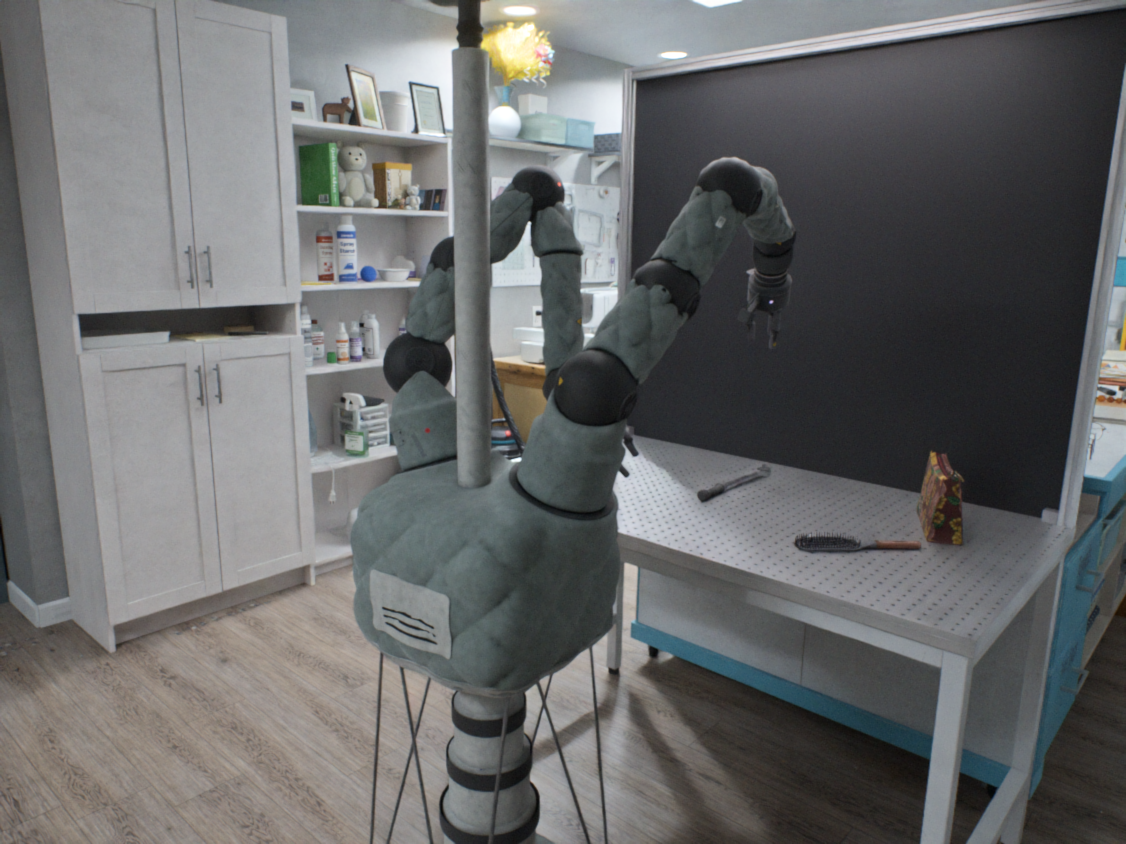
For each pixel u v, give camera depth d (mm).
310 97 3188
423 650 1190
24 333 2768
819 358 2075
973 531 1702
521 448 3833
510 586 1117
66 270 2496
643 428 2485
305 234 3459
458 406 1232
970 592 1403
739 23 3918
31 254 2695
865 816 2018
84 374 2558
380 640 1257
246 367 2958
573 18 3863
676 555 1589
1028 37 1670
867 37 1858
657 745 2293
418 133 3448
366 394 3811
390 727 2364
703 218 1204
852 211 1963
